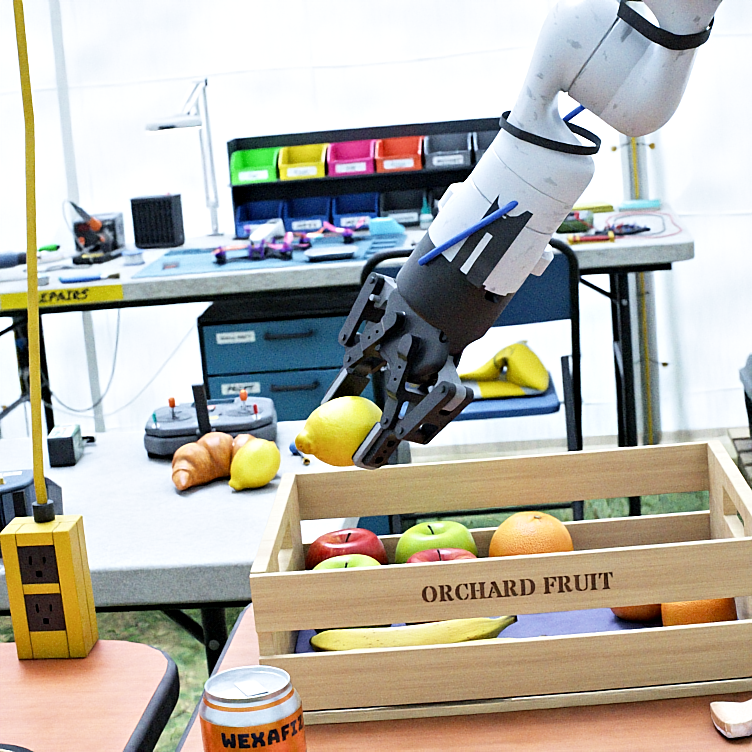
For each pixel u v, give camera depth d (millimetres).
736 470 1456
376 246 3965
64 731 1343
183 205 4612
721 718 1222
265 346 3937
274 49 4499
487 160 1160
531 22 4429
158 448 2176
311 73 4505
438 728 1294
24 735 1340
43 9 4536
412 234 4191
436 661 1306
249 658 1475
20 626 1503
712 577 1284
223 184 4590
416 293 1186
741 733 1214
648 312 4557
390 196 4476
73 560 1488
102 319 4699
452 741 1268
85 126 4591
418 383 1226
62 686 1441
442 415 1197
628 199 4501
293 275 3792
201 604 1829
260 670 1115
